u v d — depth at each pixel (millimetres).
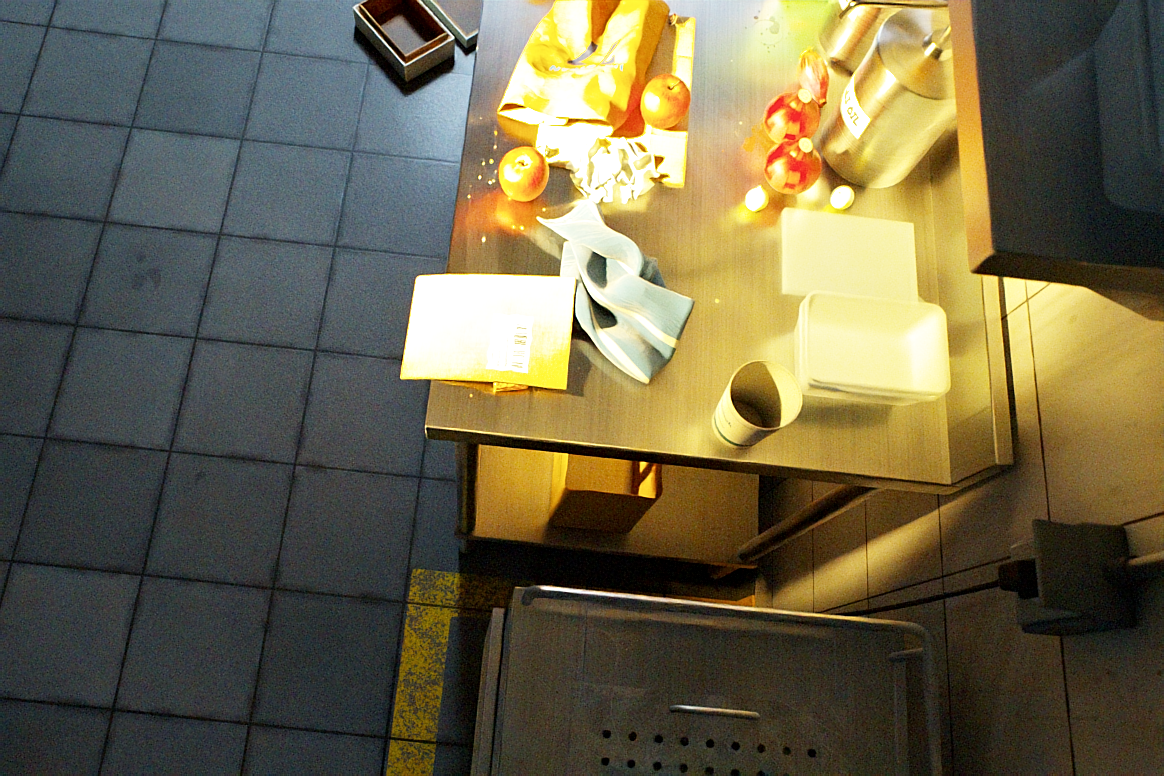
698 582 1821
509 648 910
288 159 2070
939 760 821
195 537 1786
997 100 570
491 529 1582
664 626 925
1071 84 578
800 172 1014
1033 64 581
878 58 936
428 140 2109
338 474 1844
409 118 2125
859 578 1250
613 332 978
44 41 2130
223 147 2070
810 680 917
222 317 1937
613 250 994
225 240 1995
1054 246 538
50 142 2046
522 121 1083
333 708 1702
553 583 1802
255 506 1813
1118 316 772
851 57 1116
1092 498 781
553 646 912
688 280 1029
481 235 1031
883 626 856
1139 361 741
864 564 1239
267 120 2100
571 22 1120
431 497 1841
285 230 2012
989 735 897
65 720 1665
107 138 2058
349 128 2106
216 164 2054
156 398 1871
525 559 1814
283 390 1893
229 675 1709
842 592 1304
